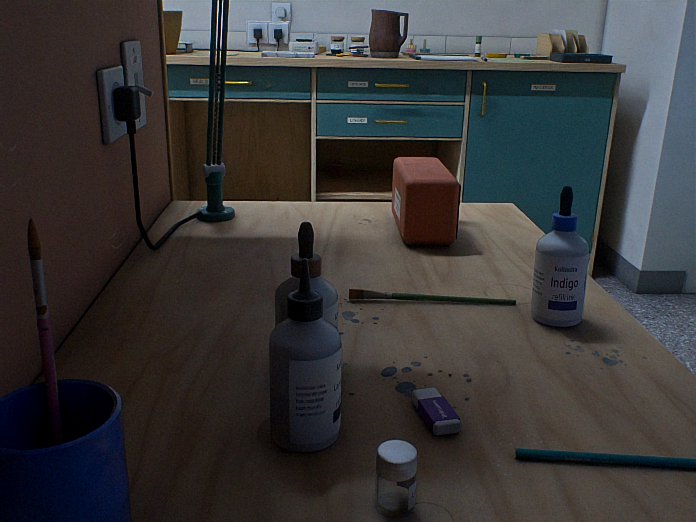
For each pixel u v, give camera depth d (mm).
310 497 462
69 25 692
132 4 934
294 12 3053
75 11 709
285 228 1038
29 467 348
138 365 628
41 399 410
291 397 493
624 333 715
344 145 3251
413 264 900
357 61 2577
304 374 486
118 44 867
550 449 519
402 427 543
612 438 535
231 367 628
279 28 2920
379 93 2655
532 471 493
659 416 566
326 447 515
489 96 2681
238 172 3267
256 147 3232
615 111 2727
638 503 463
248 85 2619
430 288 822
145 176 1009
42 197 624
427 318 740
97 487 371
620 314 761
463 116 2711
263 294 793
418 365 639
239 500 457
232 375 614
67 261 688
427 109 2685
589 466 500
